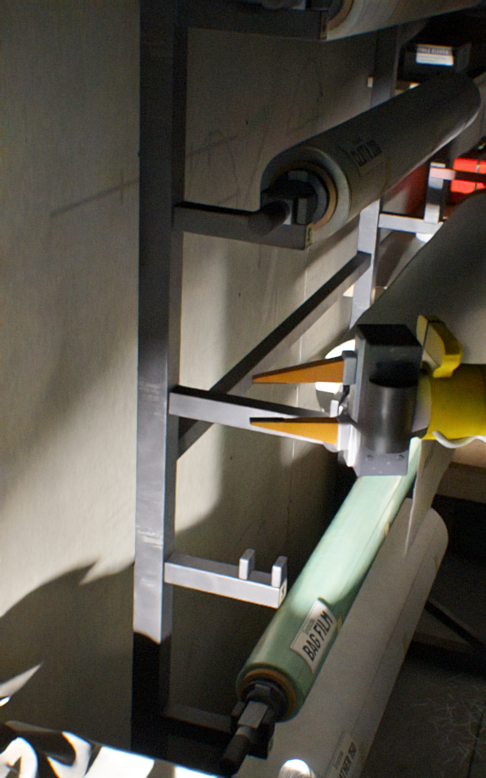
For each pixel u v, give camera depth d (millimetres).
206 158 1648
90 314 1370
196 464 1847
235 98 1720
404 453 1031
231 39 1662
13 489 1264
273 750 1678
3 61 1097
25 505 1298
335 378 1011
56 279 1272
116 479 1538
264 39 1800
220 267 1788
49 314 1271
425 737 2407
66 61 1211
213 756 2286
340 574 1779
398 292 1519
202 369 1792
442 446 1585
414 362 995
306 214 1209
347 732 1757
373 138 1409
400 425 996
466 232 1860
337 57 2229
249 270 1933
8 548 1279
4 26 1089
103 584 1562
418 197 3359
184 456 1784
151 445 1367
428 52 2476
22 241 1186
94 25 1257
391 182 1486
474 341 1737
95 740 1643
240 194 1819
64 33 1198
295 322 1879
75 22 1216
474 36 2978
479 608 2886
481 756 2367
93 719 1620
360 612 2028
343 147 1304
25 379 1244
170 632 1506
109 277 1403
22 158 1158
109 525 1544
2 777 1161
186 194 1598
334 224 1286
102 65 1290
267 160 1921
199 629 2028
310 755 1677
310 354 2444
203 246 1699
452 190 3403
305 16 1134
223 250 1788
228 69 1671
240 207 1830
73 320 1330
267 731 1480
